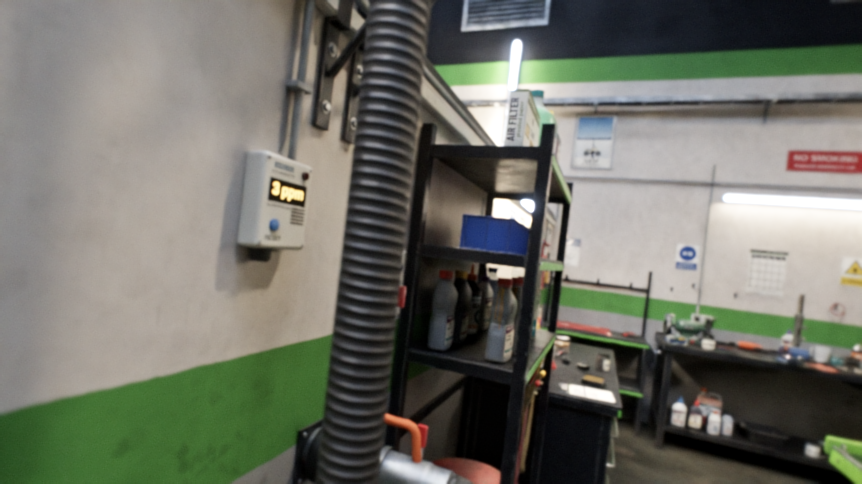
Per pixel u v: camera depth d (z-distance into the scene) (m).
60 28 0.439
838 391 3.803
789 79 4.020
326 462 0.498
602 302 4.528
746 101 4.025
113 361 0.525
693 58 4.312
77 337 0.485
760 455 3.836
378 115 0.492
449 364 1.213
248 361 0.732
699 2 4.312
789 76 4.021
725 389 4.106
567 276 4.427
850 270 3.803
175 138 0.567
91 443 0.512
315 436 0.892
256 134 0.693
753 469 3.521
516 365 1.142
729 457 3.709
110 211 0.502
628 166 4.489
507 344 1.227
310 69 0.795
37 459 0.462
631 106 4.501
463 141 1.603
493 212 2.033
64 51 0.444
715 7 4.260
